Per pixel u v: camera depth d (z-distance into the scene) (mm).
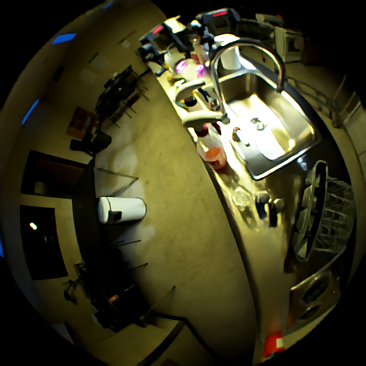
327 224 191
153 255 1604
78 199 1225
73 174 2520
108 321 692
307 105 275
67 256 1244
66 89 1592
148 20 832
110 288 753
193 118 205
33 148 1064
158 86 2166
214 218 1310
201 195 1418
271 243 330
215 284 1143
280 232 321
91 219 950
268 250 329
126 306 635
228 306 971
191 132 545
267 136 541
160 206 1654
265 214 362
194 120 207
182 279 1345
